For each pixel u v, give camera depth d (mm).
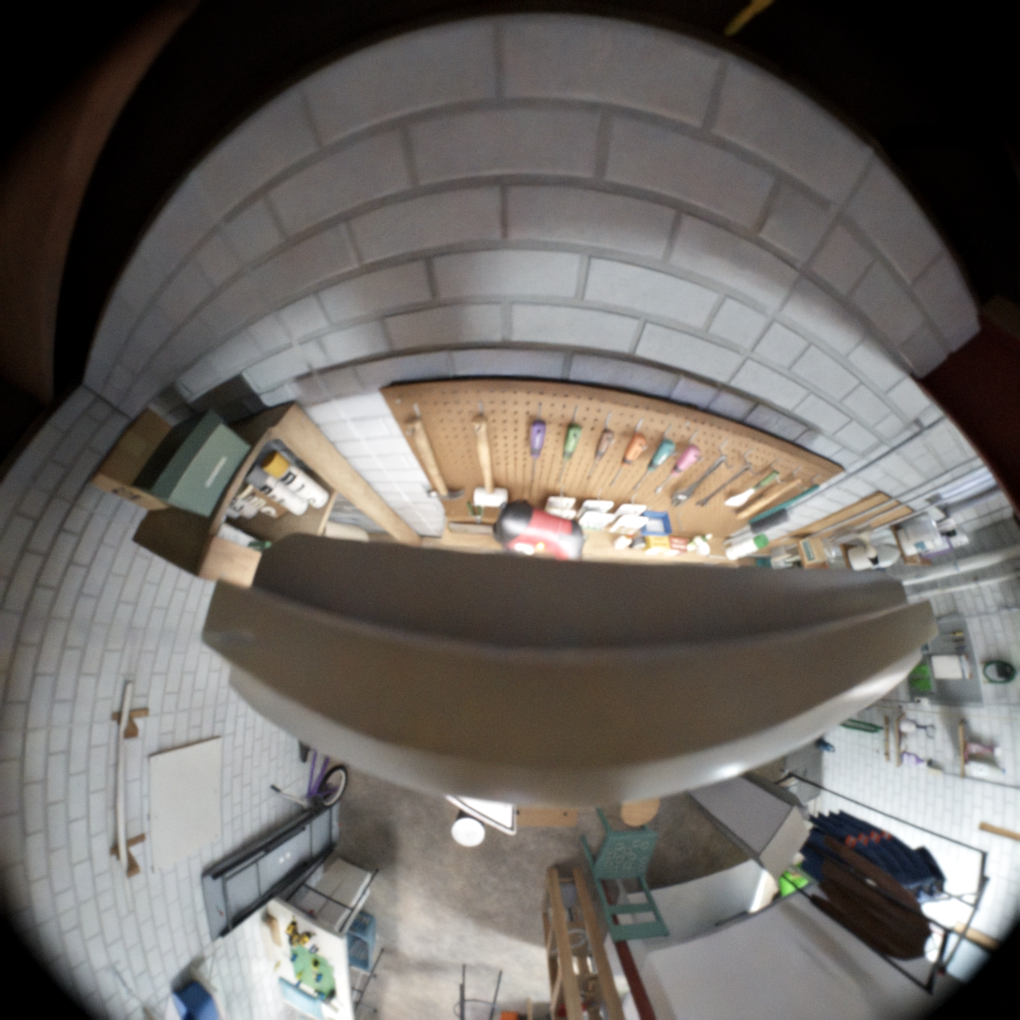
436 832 1104
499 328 295
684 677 106
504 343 323
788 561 969
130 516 320
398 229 153
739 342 219
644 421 405
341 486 609
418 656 117
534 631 159
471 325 291
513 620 163
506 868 954
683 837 931
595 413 412
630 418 406
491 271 213
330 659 114
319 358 316
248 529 576
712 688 101
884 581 141
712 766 103
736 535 821
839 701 96
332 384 379
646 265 176
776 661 100
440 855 999
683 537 927
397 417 457
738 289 155
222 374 281
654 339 267
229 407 374
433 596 170
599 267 192
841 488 399
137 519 350
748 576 186
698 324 222
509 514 449
